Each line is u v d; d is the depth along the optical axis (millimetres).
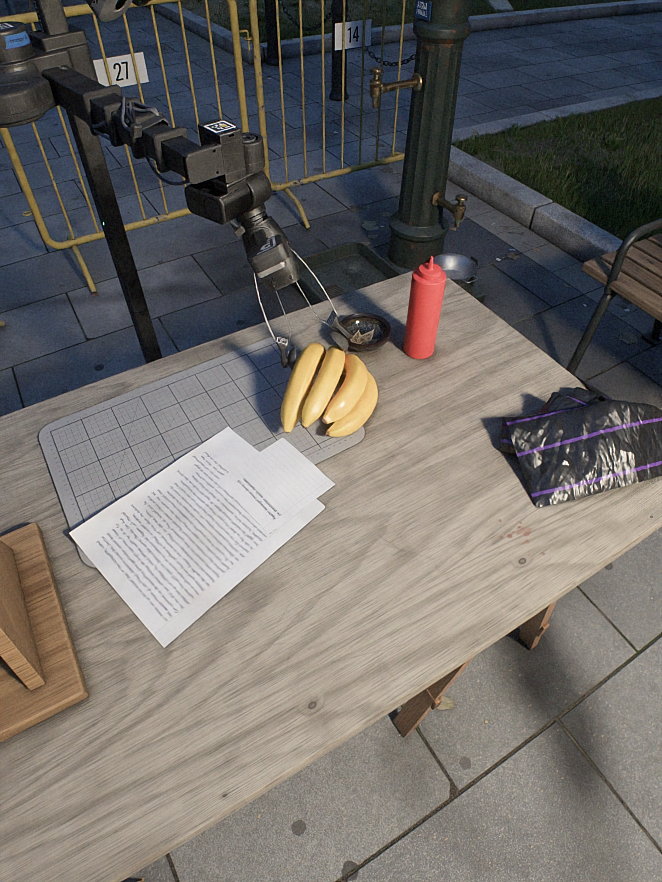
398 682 625
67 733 584
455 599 691
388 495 796
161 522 758
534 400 925
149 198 3036
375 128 3731
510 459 841
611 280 1717
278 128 3727
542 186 2879
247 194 721
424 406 914
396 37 5267
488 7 5882
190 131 3698
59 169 3312
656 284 1704
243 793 550
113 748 576
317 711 604
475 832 1139
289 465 826
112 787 551
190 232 2782
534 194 2826
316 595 695
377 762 1231
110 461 830
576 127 3448
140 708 603
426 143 2059
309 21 5314
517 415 902
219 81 4436
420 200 2223
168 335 2234
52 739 580
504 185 2891
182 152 647
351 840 1130
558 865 1097
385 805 1174
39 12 850
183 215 2631
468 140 3301
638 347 2200
